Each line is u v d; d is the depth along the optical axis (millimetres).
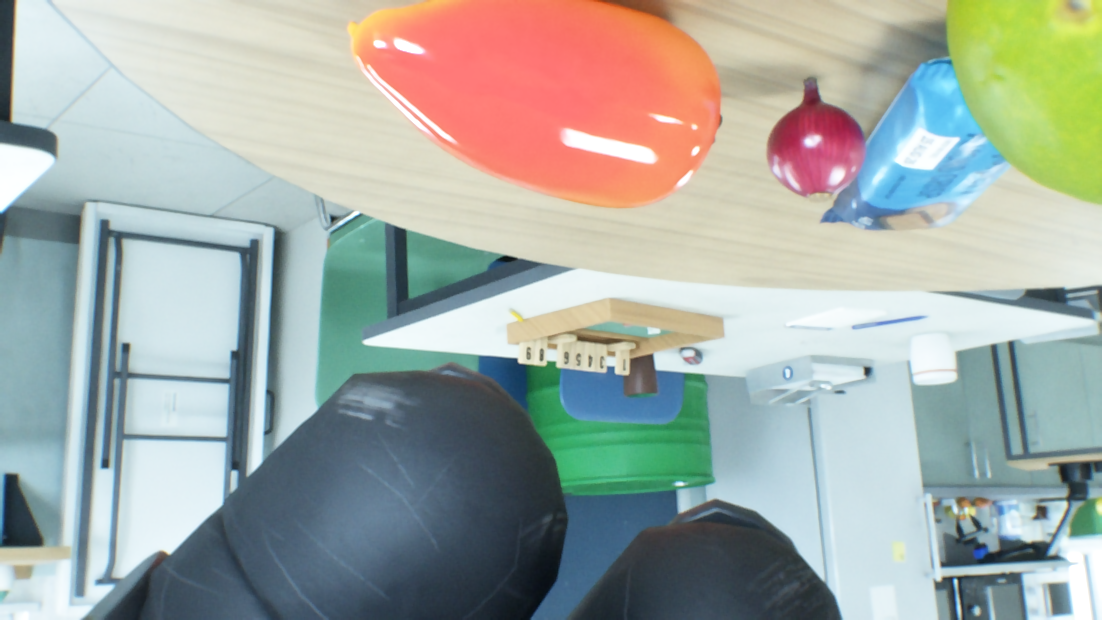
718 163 376
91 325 3714
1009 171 398
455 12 234
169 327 3859
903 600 4905
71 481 3617
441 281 2876
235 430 3915
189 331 3898
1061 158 200
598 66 241
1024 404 5873
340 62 290
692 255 483
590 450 3816
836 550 4724
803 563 109
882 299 2106
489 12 235
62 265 3824
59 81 2881
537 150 243
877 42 294
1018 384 5631
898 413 5132
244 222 4015
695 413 3931
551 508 96
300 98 310
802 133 301
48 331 3757
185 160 3443
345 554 89
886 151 329
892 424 5093
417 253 2799
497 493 92
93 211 3721
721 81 313
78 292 3701
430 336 2215
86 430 3671
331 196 388
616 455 3794
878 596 4817
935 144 307
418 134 338
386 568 89
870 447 4975
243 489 97
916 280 546
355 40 234
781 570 106
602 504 4936
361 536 89
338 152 349
